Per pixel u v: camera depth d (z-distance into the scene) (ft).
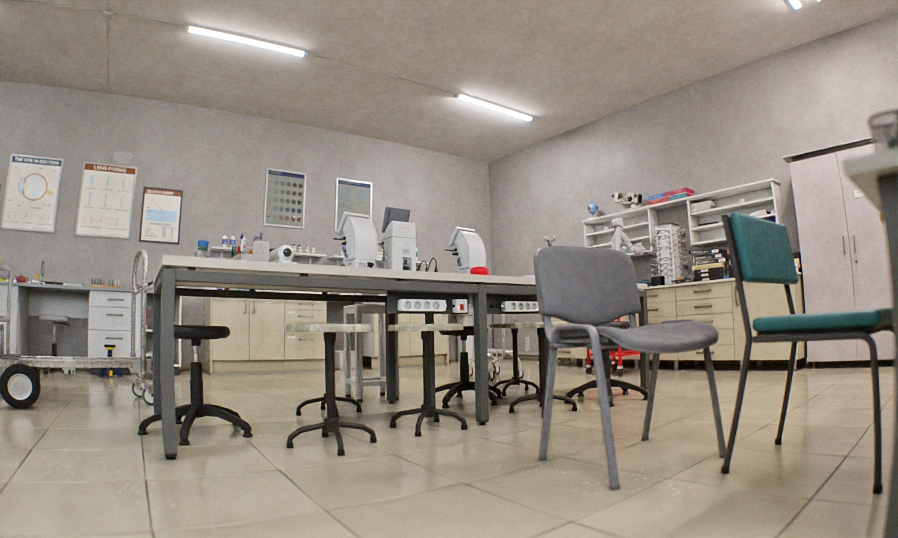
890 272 2.185
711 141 16.371
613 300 6.447
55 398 8.317
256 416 8.464
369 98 18.420
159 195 16.653
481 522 3.809
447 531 3.629
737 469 4.583
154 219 16.468
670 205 17.381
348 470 5.334
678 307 15.119
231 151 18.532
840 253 11.574
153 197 16.508
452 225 24.681
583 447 6.211
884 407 6.136
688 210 16.386
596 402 9.846
